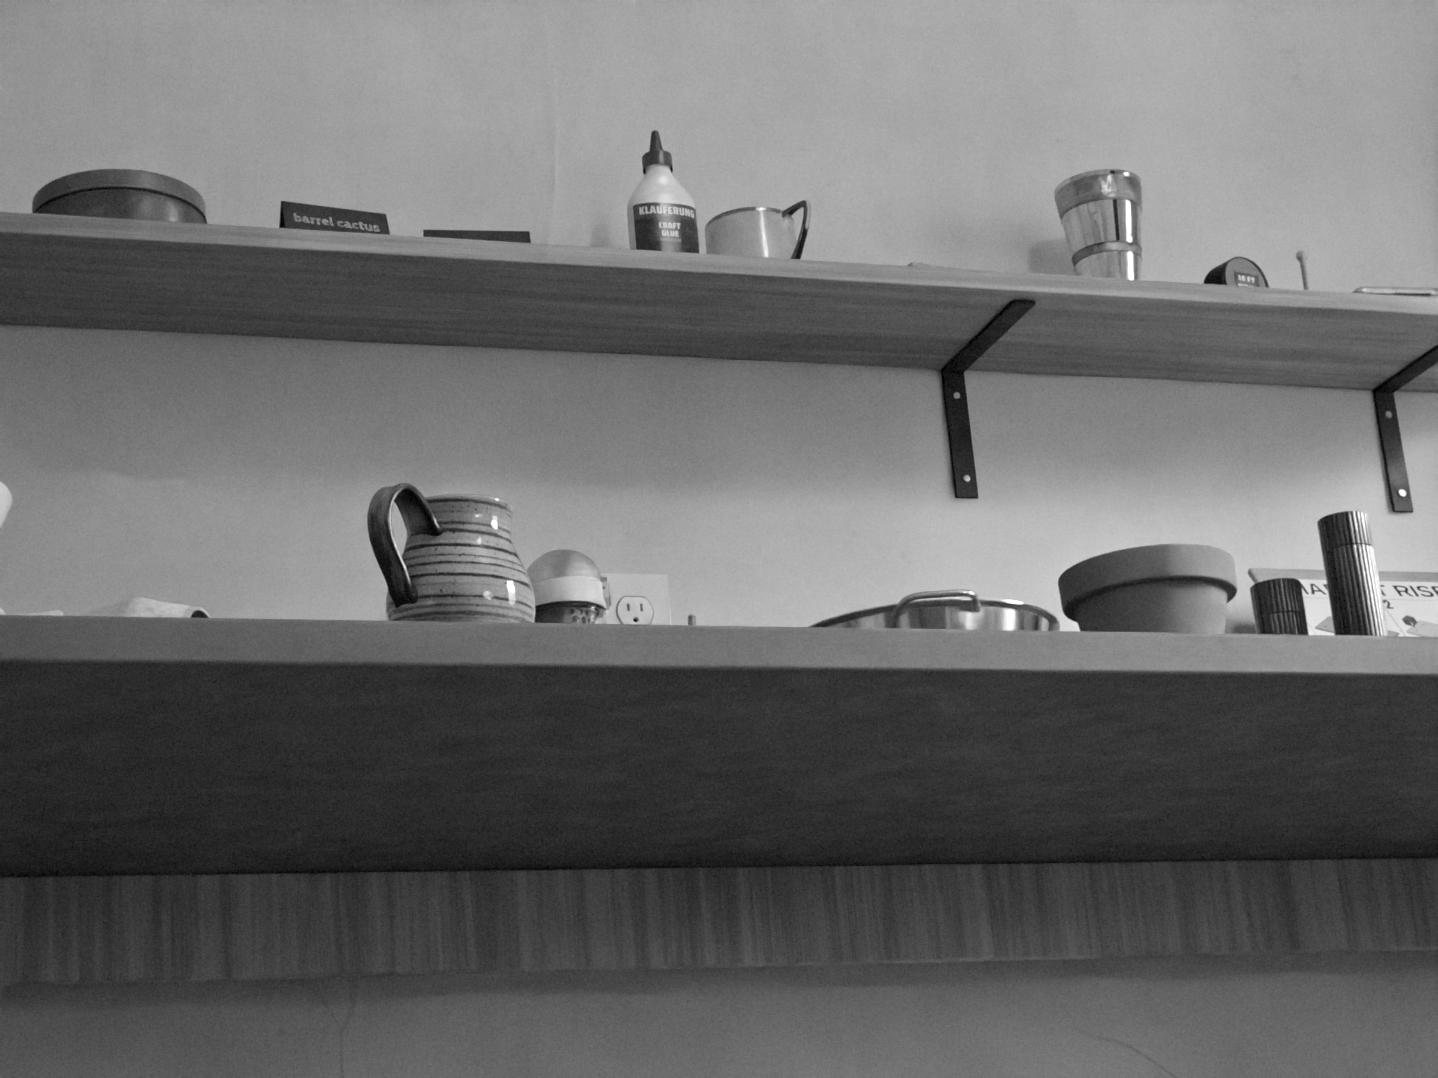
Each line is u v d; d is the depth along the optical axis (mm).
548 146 2695
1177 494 2787
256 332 2524
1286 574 2723
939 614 2216
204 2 2632
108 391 2473
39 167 2524
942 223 2807
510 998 2404
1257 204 2939
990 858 2468
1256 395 2857
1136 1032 2577
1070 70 2921
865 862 2441
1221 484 2807
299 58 2643
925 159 2827
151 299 2434
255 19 2642
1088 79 2924
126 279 2389
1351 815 2405
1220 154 2945
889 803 2210
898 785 2148
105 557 2422
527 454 2580
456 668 1726
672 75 2766
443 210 2637
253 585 2455
